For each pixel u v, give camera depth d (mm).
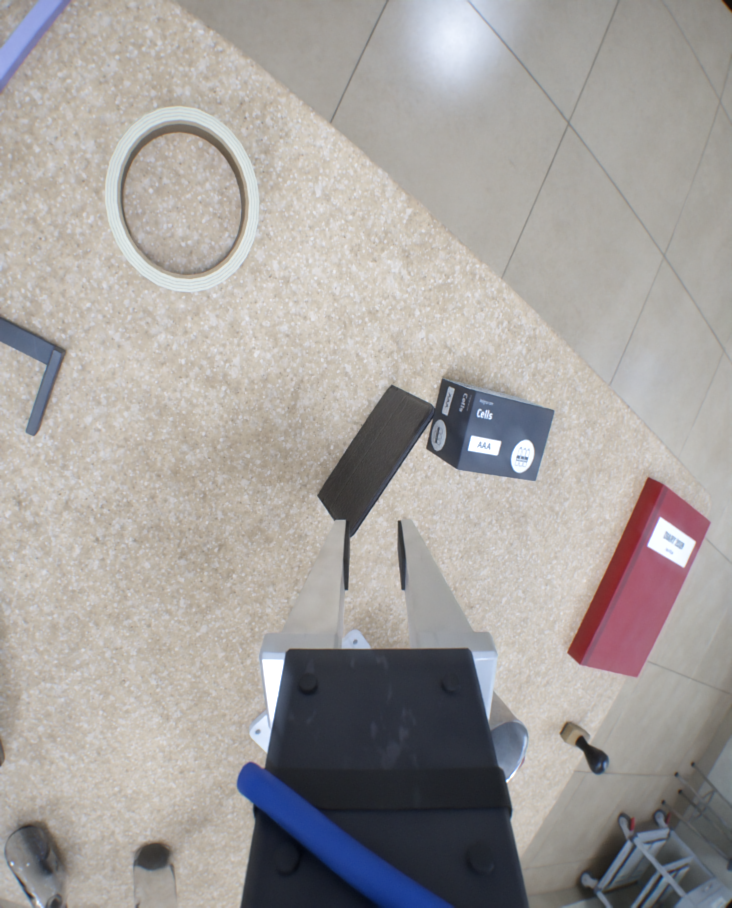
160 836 410
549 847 2361
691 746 2805
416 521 423
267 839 102
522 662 537
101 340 291
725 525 2167
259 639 393
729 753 2826
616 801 2540
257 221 290
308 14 942
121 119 262
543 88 1192
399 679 141
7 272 260
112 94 256
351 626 426
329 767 118
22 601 311
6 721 327
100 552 325
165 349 307
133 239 283
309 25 949
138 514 328
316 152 310
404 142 1097
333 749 122
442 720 128
